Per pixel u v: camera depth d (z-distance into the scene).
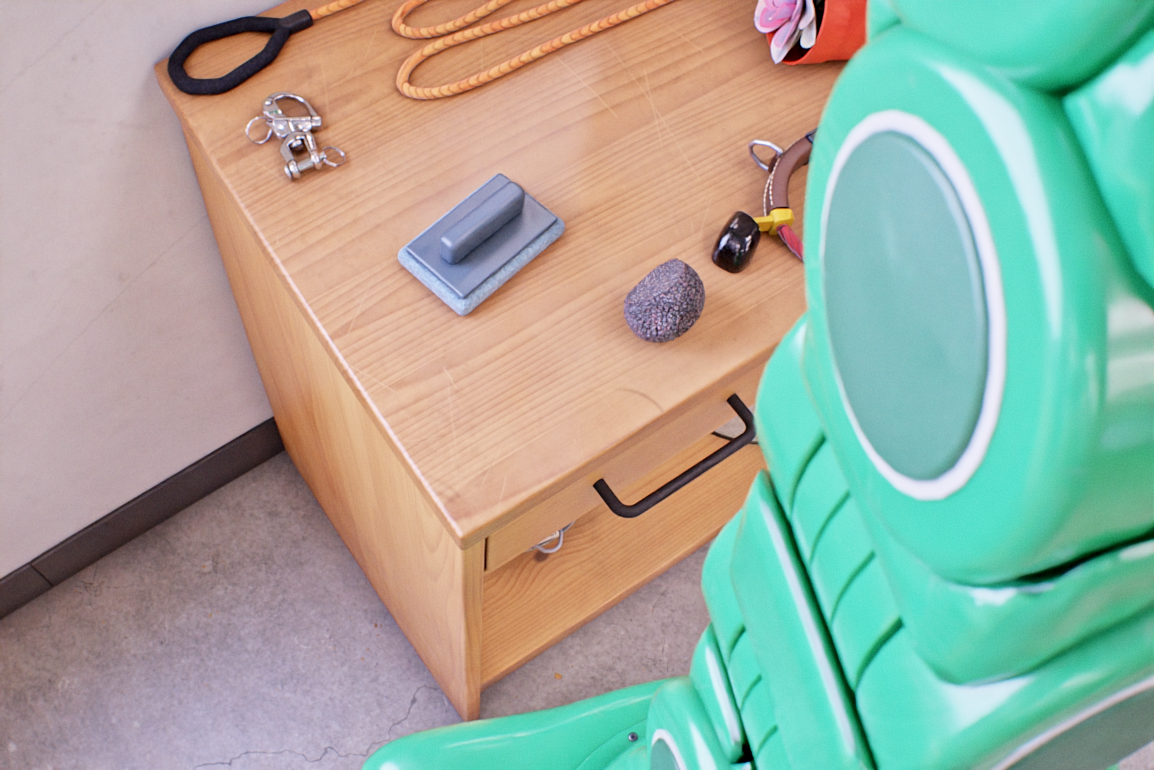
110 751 1.348
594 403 0.742
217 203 0.960
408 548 0.989
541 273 0.785
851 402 0.190
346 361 0.742
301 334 0.898
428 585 1.003
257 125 0.829
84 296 1.041
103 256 1.014
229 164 0.810
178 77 0.832
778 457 0.258
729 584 0.311
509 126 0.843
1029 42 0.127
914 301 0.160
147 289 1.100
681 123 0.858
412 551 0.977
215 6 0.856
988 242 0.142
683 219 0.816
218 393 1.350
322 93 0.847
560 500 0.817
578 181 0.824
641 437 0.753
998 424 0.147
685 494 1.401
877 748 0.218
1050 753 0.193
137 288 1.088
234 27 0.862
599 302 0.778
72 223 0.949
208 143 0.818
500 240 0.772
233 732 1.380
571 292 0.780
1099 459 0.135
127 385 1.209
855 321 0.182
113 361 1.157
